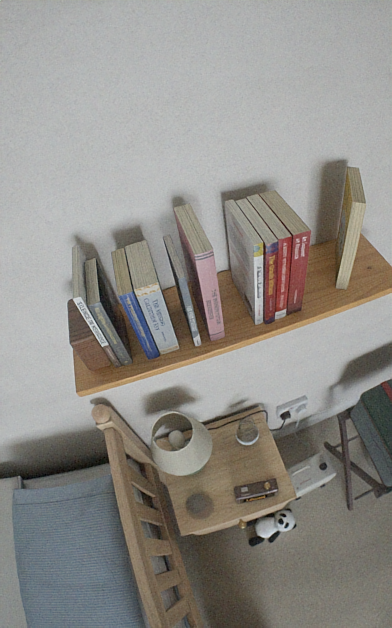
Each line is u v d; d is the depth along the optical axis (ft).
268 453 3.924
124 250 1.832
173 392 3.550
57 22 1.041
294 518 4.887
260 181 1.989
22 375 2.674
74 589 2.272
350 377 4.872
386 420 3.606
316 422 5.912
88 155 1.580
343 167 2.052
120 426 3.393
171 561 3.433
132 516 2.663
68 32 1.094
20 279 1.992
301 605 3.839
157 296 1.702
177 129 1.616
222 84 1.486
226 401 4.086
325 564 4.243
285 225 1.696
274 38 1.338
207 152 1.760
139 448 3.885
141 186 1.805
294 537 4.667
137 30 1.180
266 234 1.665
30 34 1.038
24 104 1.274
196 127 1.634
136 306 1.699
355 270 2.288
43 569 2.393
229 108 1.595
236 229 1.844
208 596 4.182
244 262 1.904
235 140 1.746
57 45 1.123
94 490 3.074
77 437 3.788
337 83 1.587
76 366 2.093
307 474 4.694
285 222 1.712
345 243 1.906
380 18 1.279
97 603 2.190
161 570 3.165
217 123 1.645
